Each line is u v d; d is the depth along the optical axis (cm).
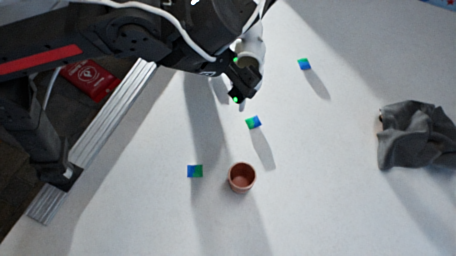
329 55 101.5
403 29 107.0
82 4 37.1
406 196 82.1
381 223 79.0
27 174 163.9
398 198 81.8
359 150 87.4
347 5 111.3
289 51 101.9
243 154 86.2
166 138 87.7
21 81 47.0
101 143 84.7
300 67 97.6
